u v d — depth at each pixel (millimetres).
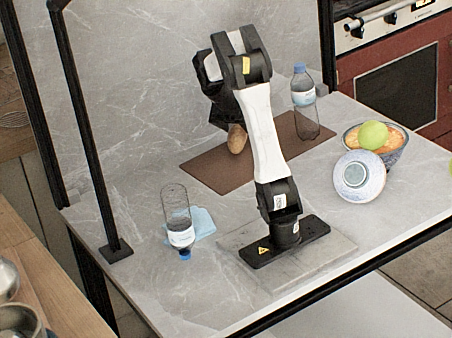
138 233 1866
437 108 2877
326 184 1933
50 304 1519
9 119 2144
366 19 2421
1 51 2540
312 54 2236
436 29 2706
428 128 2895
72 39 1843
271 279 1653
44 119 1856
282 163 1664
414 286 2761
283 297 1630
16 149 2054
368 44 2601
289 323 2354
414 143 2031
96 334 1437
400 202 1838
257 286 1666
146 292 1694
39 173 2157
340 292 2434
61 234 2275
